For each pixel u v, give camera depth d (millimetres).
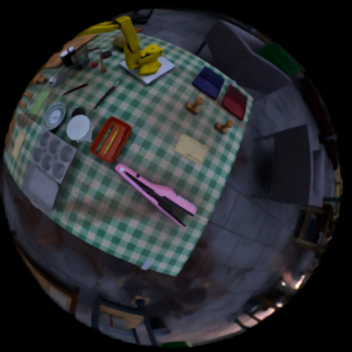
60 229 891
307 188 711
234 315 1336
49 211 290
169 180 403
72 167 331
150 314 1065
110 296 971
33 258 729
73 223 328
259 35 1112
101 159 354
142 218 382
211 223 1244
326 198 1063
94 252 968
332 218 832
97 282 951
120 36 352
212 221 1247
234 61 740
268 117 1512
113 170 363
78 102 331
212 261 1252
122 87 367
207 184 435
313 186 944
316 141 2223
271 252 1531
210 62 1293
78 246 932
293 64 721
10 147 234
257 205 1408
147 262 379
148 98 389
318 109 1807
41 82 252
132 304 1024
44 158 284
